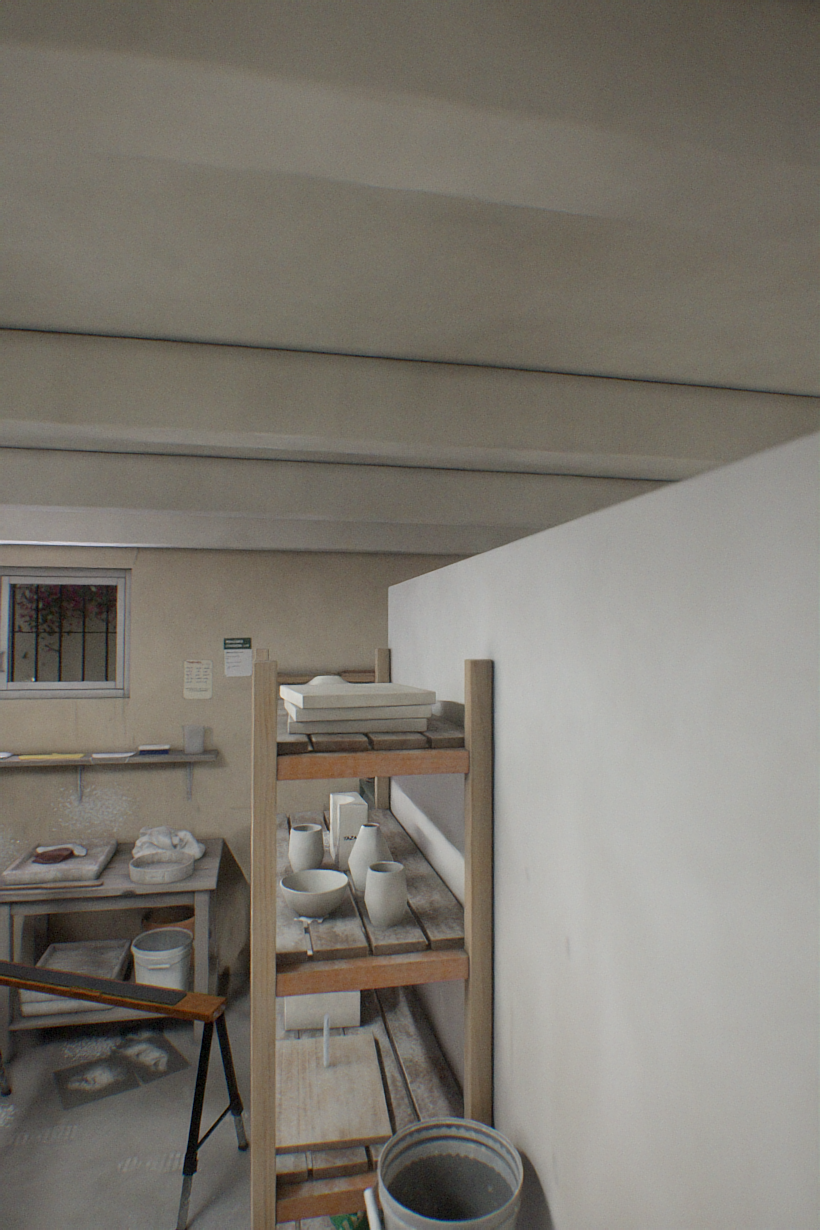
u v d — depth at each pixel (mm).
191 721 3843
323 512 2786
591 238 1204
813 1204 522
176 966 3204
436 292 1401
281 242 1219
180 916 3726
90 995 2395
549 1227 998
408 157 688
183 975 3240
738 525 624
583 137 658
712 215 780
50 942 3649
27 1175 2349
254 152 680
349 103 616
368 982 1205
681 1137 691
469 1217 1115
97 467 2613
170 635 3836
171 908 3725
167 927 3476
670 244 1220
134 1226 2149
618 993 820
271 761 1180
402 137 659
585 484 3029
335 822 1742
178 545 3732
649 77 664
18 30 545
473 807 1251
